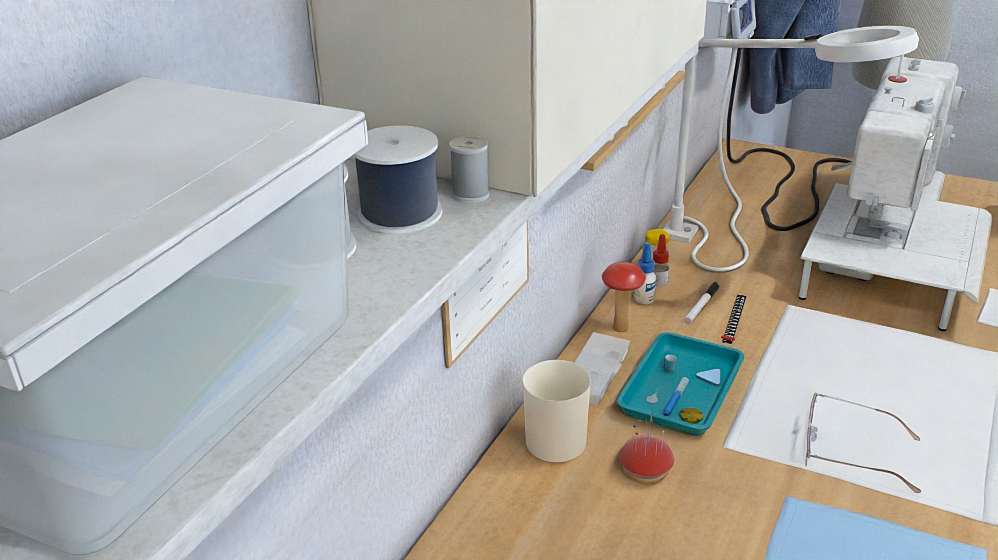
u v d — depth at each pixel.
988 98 2.708
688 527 1.209
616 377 1.474
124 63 0.633
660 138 1.779
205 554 0.828
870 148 1.552
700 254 1.785
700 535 1.197
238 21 0.720
